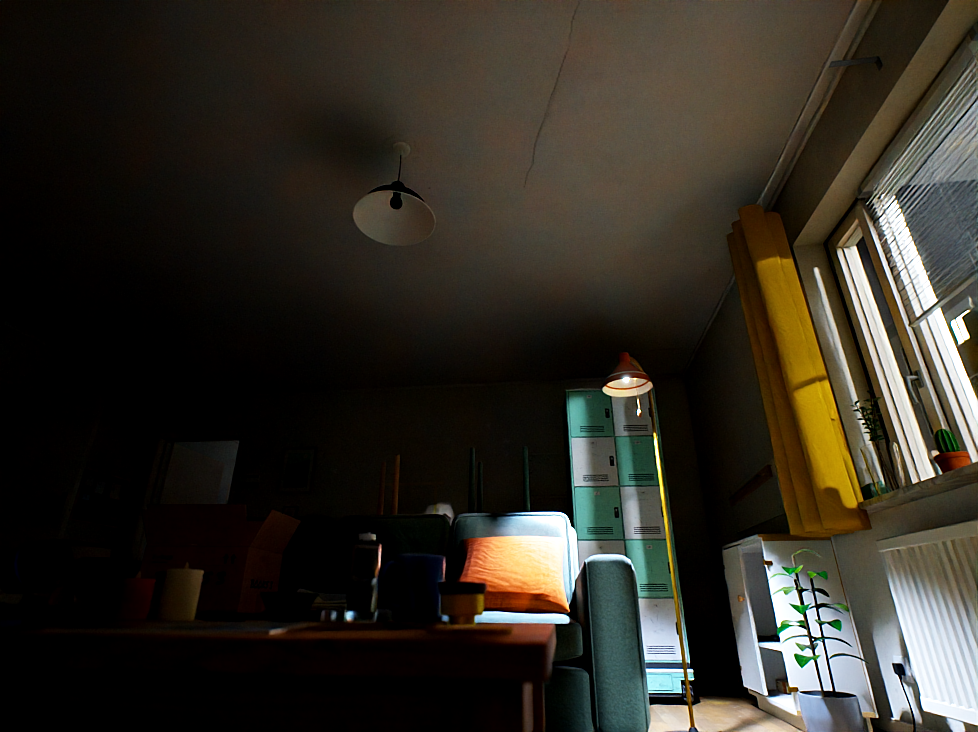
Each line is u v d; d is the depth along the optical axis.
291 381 5.253
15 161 2.644
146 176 2.738
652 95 2.308
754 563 2.833
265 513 5.023
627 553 2.921
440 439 5.108
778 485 2.971
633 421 3.229
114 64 2.169
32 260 3.409
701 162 2.657
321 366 4.923
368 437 5.210
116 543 5.087
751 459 3.421
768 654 2.656
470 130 2.480
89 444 3.844
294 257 3.383
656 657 2.705
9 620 0.582
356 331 4.296
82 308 3.963
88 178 2.750
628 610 1.466
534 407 5.121
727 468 3.908
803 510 2.123
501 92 2.295
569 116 2.409
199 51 2.119
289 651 0.457
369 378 5.179
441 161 2.654
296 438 5.303
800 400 2.193
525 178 2.761
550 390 5.171
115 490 5.097
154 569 1.798
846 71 2.162
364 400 5.381
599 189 2.833
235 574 1.777
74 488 3.703
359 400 5.388
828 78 2.232
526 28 2.039
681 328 4.244
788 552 2.313
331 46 2.102
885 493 1.874
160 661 0.467
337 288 3.715
